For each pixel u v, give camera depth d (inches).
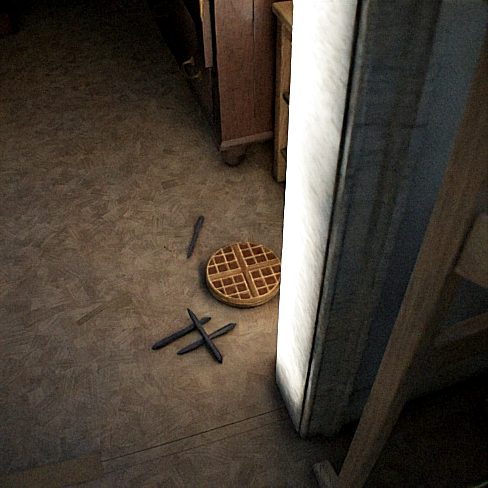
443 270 15.72
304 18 20.20
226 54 49.42
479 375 43.30
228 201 57.33
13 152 63.83
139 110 68.73
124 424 41.28
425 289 17.04
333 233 23.71
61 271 51.48
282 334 37.19
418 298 17.64
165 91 71.51
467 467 38.24
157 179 59.85
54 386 43.46
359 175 21.09
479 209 13.60
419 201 24.46
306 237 26.95
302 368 34.18
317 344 30.25
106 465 39.05
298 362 34.80
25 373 44.24
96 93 71.74
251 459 39.34
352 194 21.86
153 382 43.68
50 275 51.17
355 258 25.01
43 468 38.76
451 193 14.35
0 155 63.55
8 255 52.94
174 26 65.49
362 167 20.80
